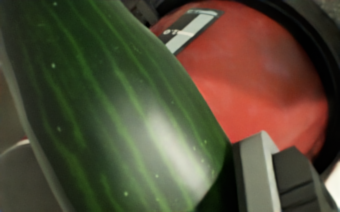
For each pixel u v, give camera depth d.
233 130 0.364
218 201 0.126
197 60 0.385
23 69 0.122
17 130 0.553
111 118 0.118
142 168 0.119
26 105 0.122
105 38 0.122
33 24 0.121
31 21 0.121
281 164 0.127
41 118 0.121
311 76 0.424
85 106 0.118
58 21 0.121
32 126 0.123
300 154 0.126
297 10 0.431
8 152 0.339
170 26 0.421
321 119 0.432
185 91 0.128
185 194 0.122
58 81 0.119
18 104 0.126
